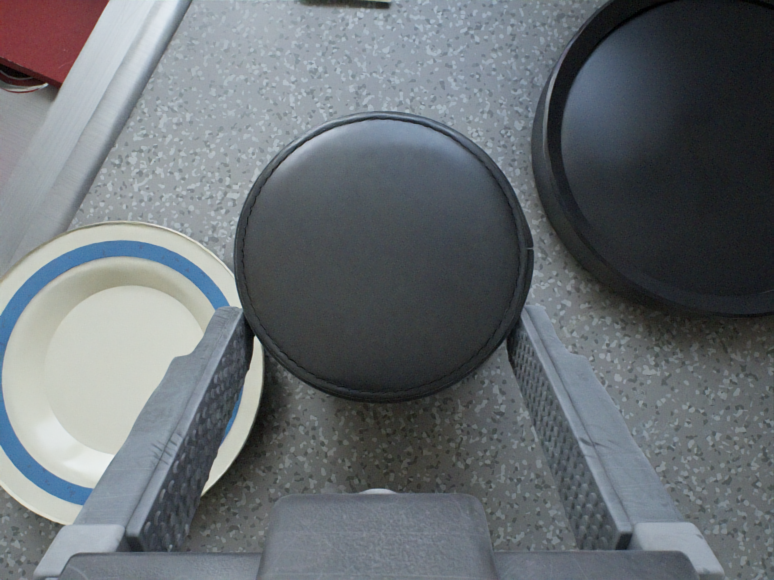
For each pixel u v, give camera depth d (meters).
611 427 0.127
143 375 0.249
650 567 0.084
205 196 0.266
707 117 0.246
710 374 0.249
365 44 0.272
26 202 0.265
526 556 0.086
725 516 0.242
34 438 0.239
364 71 0.270
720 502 0.242
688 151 0.245
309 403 0.253
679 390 0.248
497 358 0.252
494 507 0.245
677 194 0.243
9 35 0.432
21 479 0.234
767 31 0.250
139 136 0.270
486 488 0.246
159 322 0.252
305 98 0.270
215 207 0.265
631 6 0.251
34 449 0.237
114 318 0.252
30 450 0.237
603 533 0.109
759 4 0.254
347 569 0.062
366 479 0.248
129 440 0.124
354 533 0.066
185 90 0.272
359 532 0.066
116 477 0.113
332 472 0.249
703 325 0.251
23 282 0.244
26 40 0.431
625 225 0.242
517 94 0.267
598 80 0.250
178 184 0.267
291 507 0.070
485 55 0.270
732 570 0.239
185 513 0.126
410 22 0.273
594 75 0.250
